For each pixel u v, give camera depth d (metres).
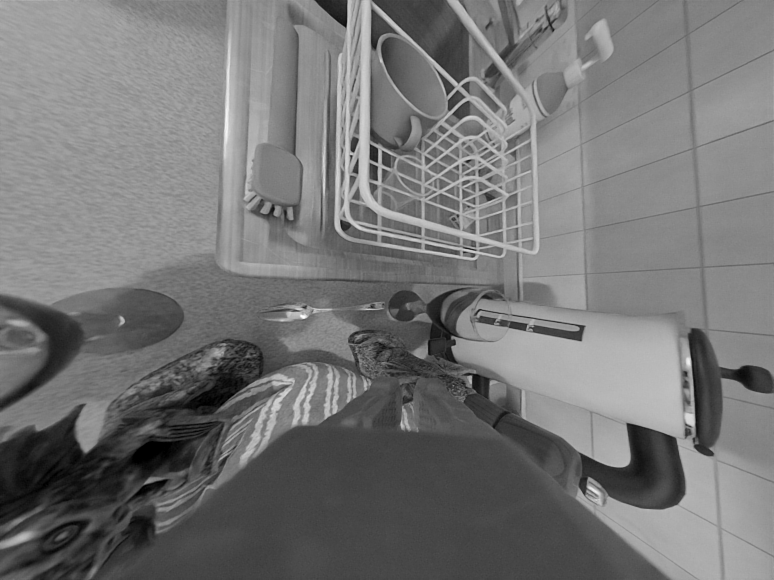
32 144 0.108
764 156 0.192
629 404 0.135
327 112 0.204
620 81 0.277
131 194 0.127
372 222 0.234
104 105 0.122
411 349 0.256
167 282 0.135
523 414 0.372
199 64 0.148
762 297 0.191
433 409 0.082
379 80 0.153
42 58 0.110
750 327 0.196
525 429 0.141
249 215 0.161
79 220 0.116
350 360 0.208
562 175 0.332
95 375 0.117
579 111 0.315
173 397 0.105
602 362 0.146
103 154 0.121
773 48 0.190
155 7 0.136
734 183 0.205
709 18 0.219
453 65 0.390
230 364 0.136
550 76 0.274
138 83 0.130
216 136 0.152
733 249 0.204
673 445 0.131
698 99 0.224
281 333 0.173
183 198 0.141
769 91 0.191
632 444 0.141
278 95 0.153
